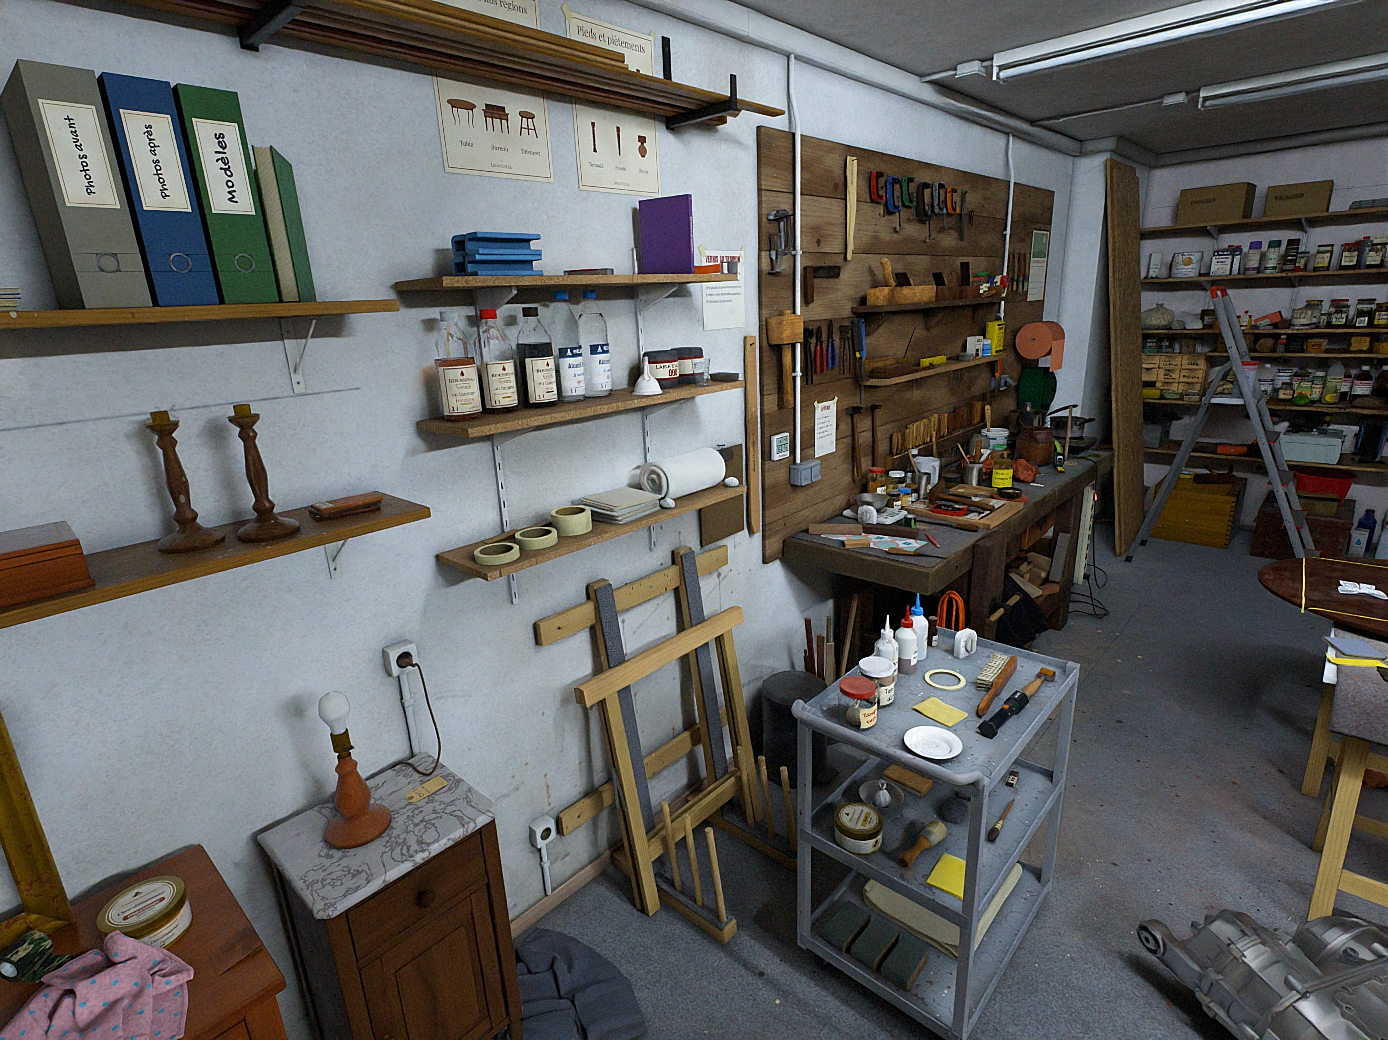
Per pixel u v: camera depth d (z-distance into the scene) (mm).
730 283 2352
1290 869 2239
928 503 3075
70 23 1127
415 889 1431
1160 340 5205
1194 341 5023
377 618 1658
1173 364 5118
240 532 1284
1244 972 1667
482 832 1527
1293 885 2181
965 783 1412
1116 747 2863
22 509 1180
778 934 2096
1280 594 2288
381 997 1416
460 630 1825
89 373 1213
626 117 1937
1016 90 3207
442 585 1767
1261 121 4104
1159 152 4960
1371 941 1704
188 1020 1054
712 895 2244
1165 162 4996
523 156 1733
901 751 1497
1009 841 1790
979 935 1874
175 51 1226
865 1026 1822
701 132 2149
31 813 1195
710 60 2128
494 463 1813
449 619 1797
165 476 1229
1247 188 4485
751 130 2308
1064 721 1918
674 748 2484
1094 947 2008
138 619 1321
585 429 2013
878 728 1698
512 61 1536
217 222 1114
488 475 1810
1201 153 4855
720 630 2391
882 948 1855
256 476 1275
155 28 1202
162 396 1292
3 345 1132
